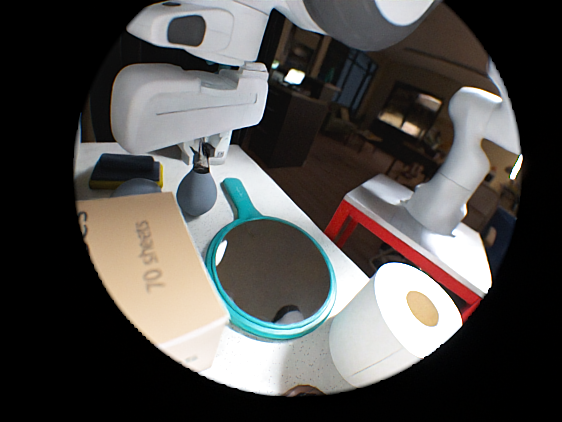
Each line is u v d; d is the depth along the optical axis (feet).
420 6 0.359
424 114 18.545
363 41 0.437
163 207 0.454
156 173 1.037
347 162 12.061
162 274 0.323
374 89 21.932
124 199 0.422
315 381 0.534
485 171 1.411
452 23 7.766
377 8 0.345
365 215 1.591
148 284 0.297
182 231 0.419
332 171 9.772
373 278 0.628
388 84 20.839
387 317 0.493
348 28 0.405
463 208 1.578
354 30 0.406
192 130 0.690
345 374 0.557
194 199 0.875
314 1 0.383
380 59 19.408
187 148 0.751
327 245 1.156
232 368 0.500
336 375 0.568
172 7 0.405
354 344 0.553
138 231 0.372
